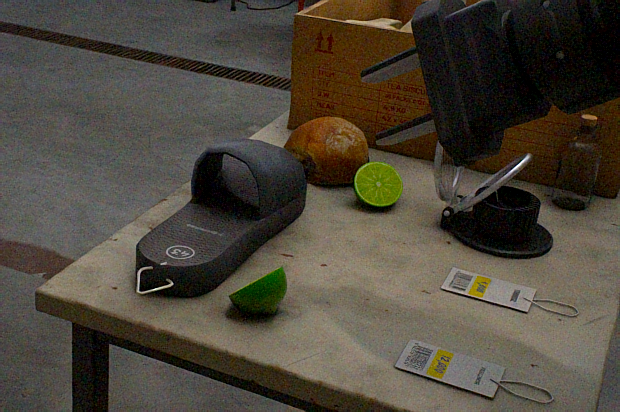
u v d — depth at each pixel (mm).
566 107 639
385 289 847
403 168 1110
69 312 805
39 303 817
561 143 1060
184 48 4268
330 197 1023
